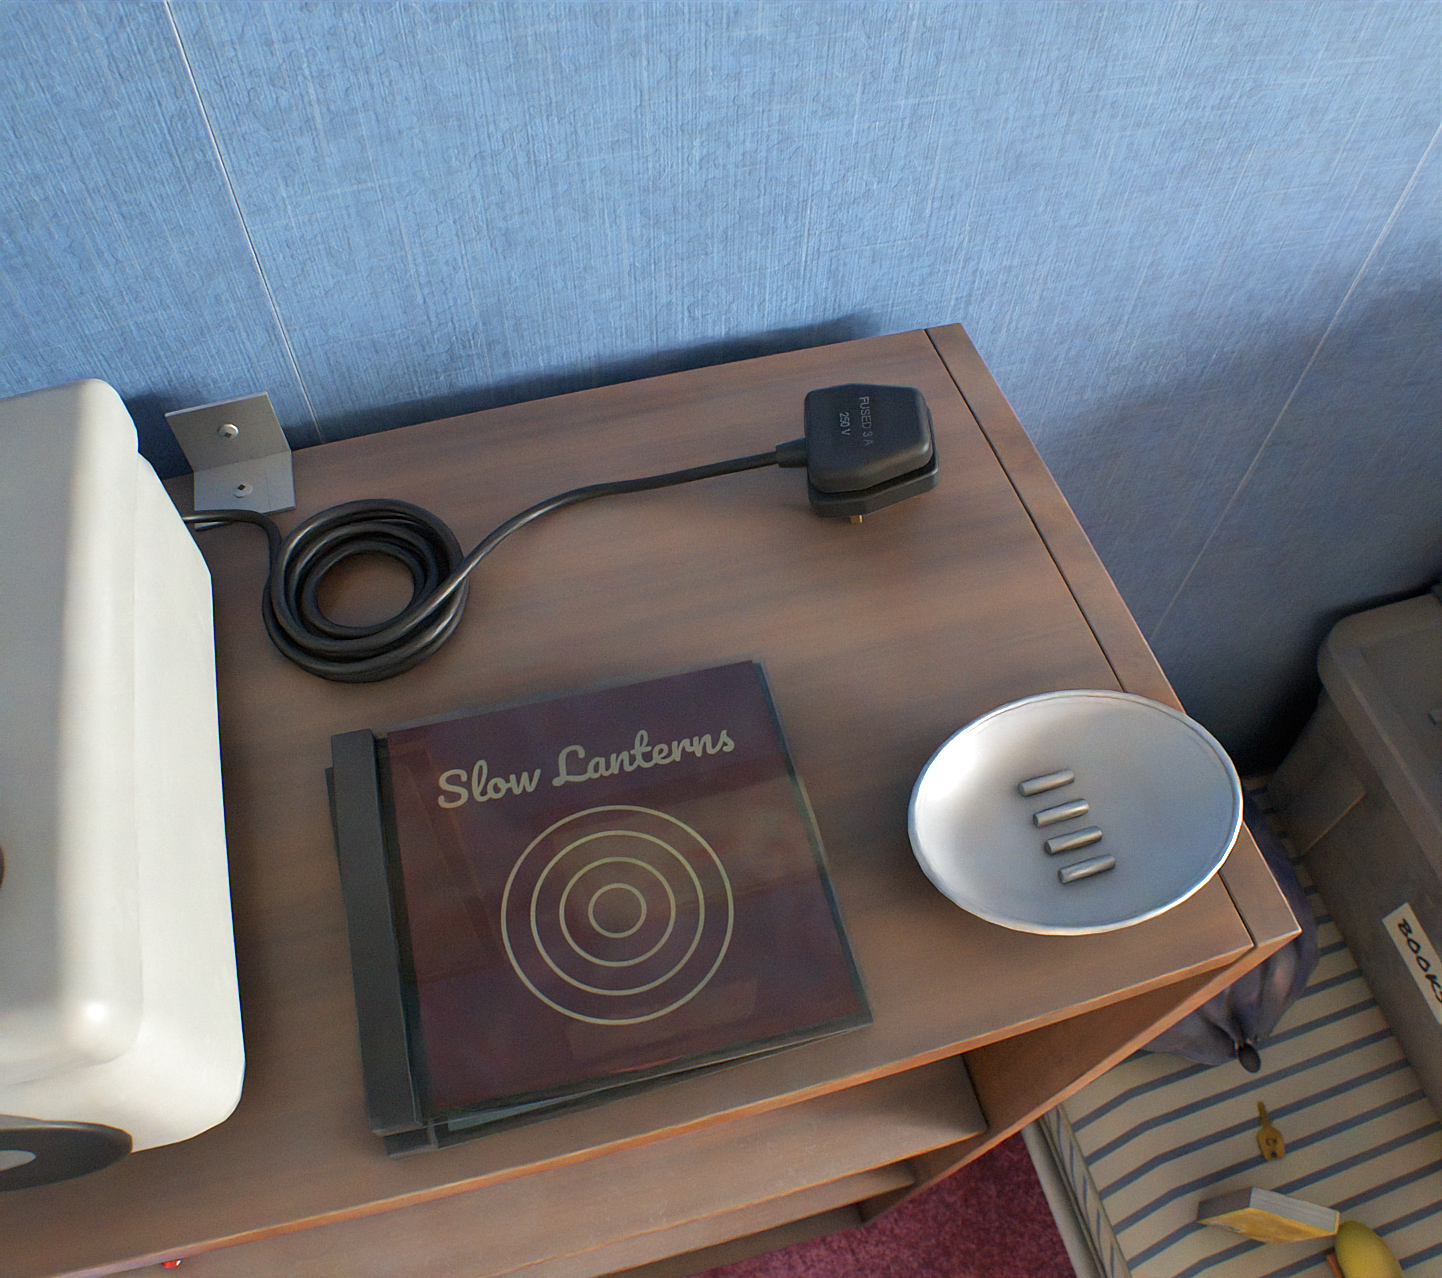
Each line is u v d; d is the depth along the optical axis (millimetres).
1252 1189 819
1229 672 997
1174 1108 956
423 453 455
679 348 498
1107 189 486
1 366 400
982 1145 693
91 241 372
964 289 515
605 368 496
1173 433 659
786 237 463
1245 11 423
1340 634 927
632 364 498
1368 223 548
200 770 330
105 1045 230
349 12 335
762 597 419
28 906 232
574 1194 645
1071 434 632
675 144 411
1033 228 494
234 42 332
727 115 407
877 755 385
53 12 306
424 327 449
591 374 496
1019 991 341
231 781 374
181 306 405
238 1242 306
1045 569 429
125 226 371
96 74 325
